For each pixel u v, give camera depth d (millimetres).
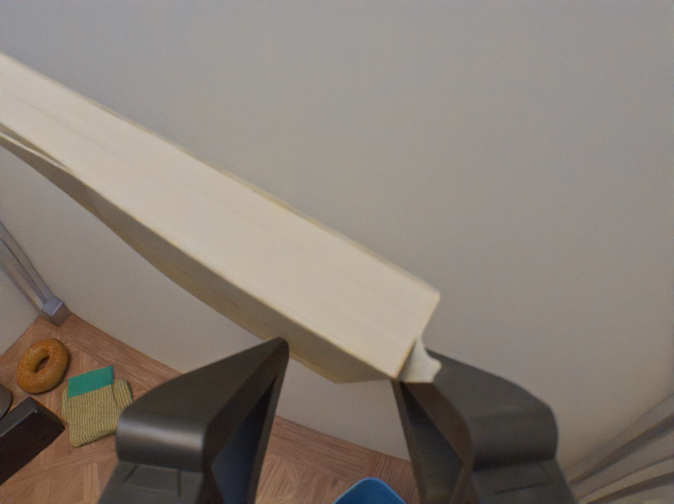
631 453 241
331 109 172
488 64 131
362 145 179
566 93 125
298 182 210
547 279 190
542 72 124
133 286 394
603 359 212
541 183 157
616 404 236
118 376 530
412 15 128
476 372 96
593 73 114
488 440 66
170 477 63
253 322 146
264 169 212
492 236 187
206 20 156
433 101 151
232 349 397
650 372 202
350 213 211
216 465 97
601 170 139
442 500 92
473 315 230
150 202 78
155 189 79
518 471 65
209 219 78
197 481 63
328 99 168
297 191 214
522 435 67
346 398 376
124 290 414
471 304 224
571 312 198
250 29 154
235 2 145
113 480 60
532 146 147
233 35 159
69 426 457
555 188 155
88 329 591
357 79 157
